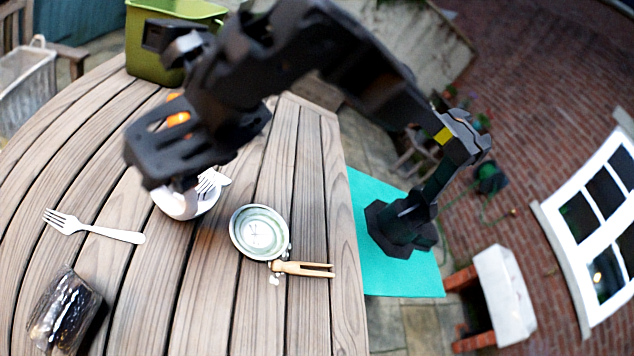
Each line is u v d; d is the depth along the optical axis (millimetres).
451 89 2513
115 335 150
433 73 2696
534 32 1464
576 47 944
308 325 288
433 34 2281
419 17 2137
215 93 112
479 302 1576
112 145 286
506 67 1899
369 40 107
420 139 2212
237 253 309
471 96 2390
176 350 183
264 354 233
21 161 149
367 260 529
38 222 146
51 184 183
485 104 2160
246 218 343
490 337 1033
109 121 305
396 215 574
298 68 113
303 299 313
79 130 255
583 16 703
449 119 314
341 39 106
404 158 2290
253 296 280
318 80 2128
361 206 654
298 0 94
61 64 925
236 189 380
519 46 1702
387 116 145
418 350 1127
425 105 143
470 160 272
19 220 120
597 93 804
